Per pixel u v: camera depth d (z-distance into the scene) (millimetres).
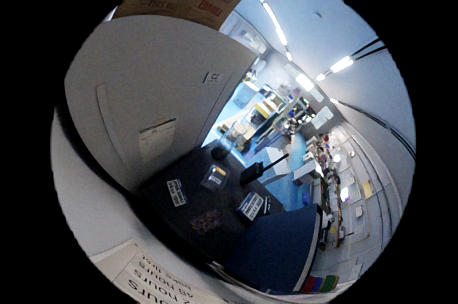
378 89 463
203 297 54
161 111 186
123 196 243
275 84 6375
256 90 3459
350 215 1412
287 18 1001
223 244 328
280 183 2777
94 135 76
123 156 165
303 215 249
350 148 3021
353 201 1623
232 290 147
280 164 1703
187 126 319
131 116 131
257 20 1939
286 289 70
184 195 357
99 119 75
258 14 1458
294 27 1210
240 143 2539
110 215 85
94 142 81
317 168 2597
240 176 562
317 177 2697
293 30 1379
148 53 79
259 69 5894
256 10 1258
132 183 260
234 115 3444
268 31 2516
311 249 146
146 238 163
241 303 61
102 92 58
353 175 2115
